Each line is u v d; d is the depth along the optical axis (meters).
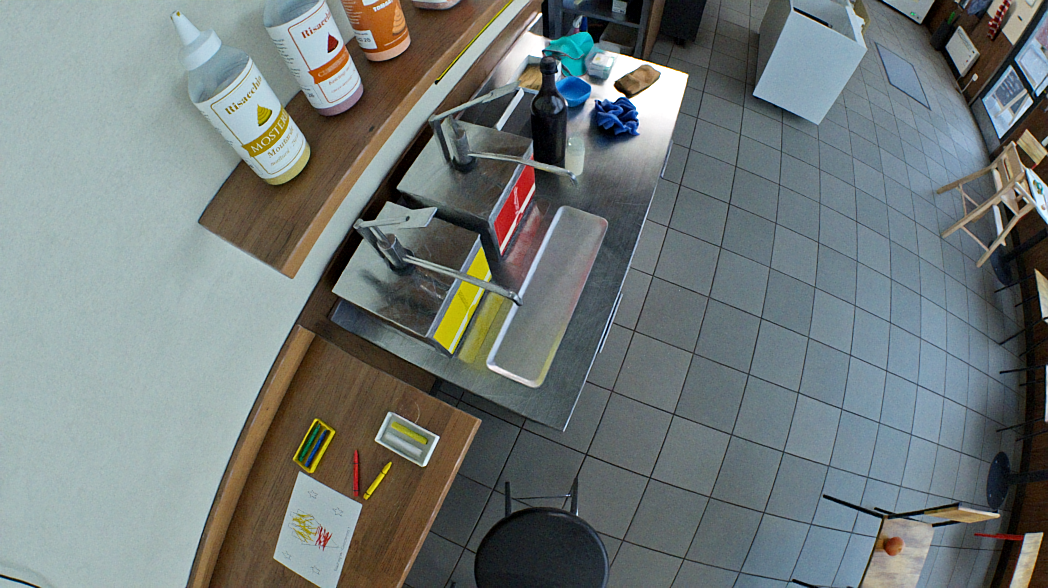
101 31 0.196
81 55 0.187
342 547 0.580
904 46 2.800
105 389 0.324
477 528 1.472
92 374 0.302
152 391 0.406
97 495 0.299
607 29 2.323
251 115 0.330
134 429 0.376
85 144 0.235
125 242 0.325
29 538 0.155
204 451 0.527
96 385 0.309
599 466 1.550
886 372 1.559
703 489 1.468
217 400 0.544
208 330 0.497
